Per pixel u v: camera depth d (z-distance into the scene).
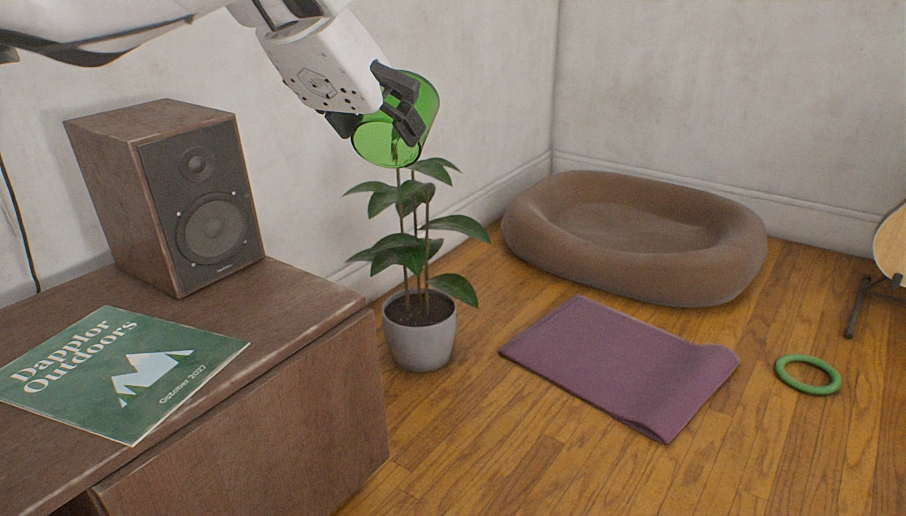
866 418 1.342
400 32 1.567
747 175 2.134
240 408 0.759
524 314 1.728
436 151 1.865
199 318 0.874
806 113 1.937
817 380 1.460
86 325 0.850
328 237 1.574
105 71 0.995
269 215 1.385
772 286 1.855
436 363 1.489
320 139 1.447
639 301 1.785
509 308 1.756
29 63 0.901
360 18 1.436
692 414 1.334
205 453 0.732
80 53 0.364
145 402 0.709
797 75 1.904
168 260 0.877
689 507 1.136
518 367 1.516
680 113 2.171
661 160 2.293
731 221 1.939
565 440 1.294
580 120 2.412
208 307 0.900
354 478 1.039
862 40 1.766
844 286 1.851
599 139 2.402
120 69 1.014
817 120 1.928
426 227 1.320
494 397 1.418
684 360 1.500
